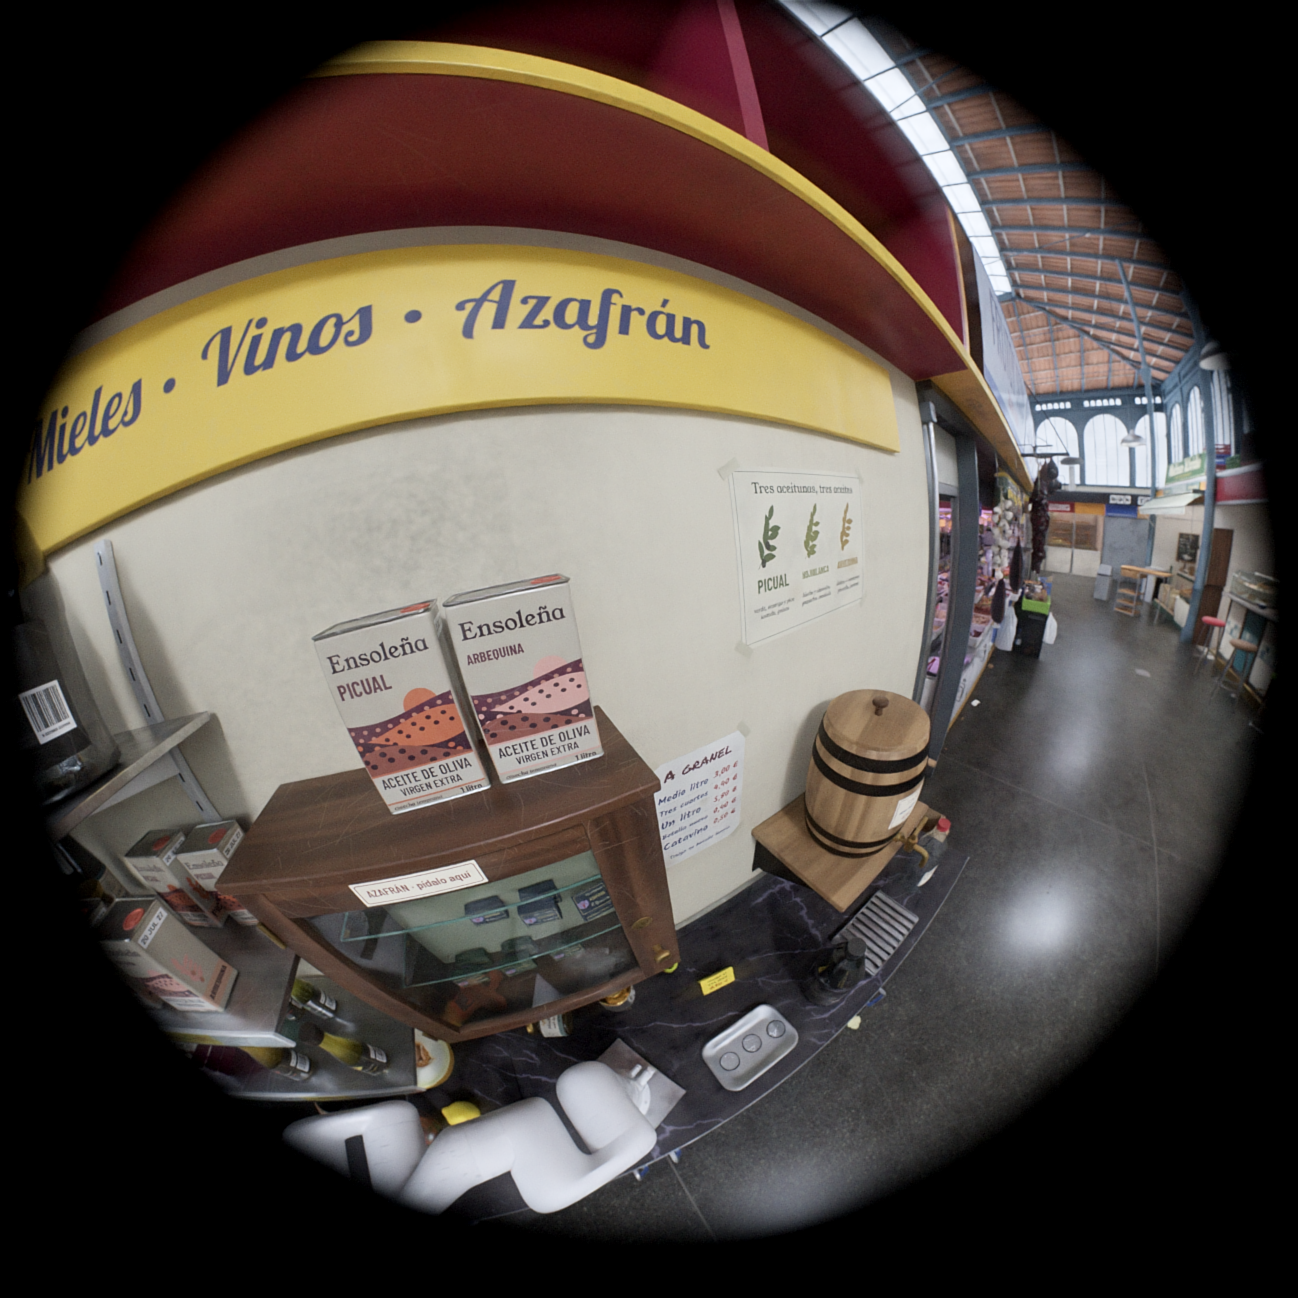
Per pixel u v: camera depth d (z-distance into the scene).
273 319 0.149
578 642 0.296
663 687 0.481
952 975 0.602
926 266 0.499
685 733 0.518
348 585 0.278
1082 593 4.132
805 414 0.494
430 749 0.251
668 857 0.568
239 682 0.219
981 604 2.642
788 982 0.471
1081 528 5.862
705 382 0.399
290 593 0.245
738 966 0.545
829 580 0.621
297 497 0.232
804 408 0.491
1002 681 2.525
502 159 0.146
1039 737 1.619
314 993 0.191
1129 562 3.821
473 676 0.263
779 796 0.700
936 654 2.072
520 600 0.268
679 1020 0.429
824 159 0.340
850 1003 0.372
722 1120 0.197
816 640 0.636
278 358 0.168
